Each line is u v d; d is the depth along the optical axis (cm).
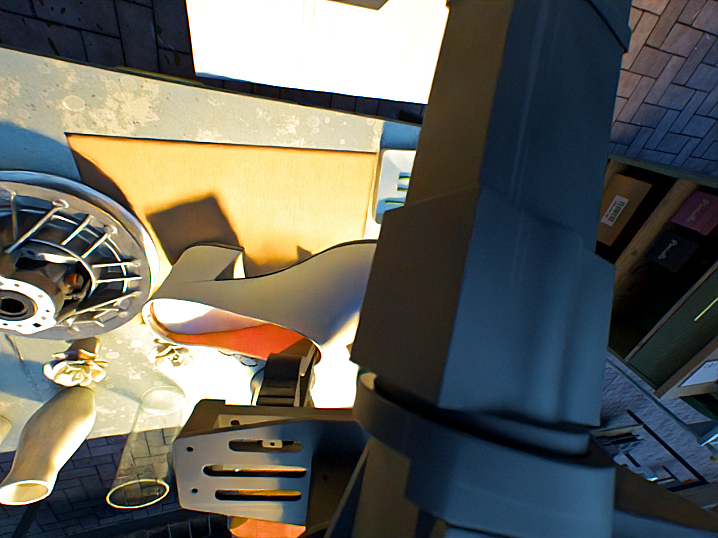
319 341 21.8
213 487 14.5
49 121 42.7
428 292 5.2
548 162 6.3
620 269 172.5
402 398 5.4
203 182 51.7
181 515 220.2
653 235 163.5
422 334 5.0
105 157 46.3
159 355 58.7
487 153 5.5
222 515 226.5
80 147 45.0
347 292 23.6
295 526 65.9
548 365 5.3
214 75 45.7
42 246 44.3
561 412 5.8
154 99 44.1
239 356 74.4
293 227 60.2
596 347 6.5
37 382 64.0
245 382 79.7
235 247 28.7
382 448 5.9
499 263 5.1
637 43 153.4
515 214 5.3
